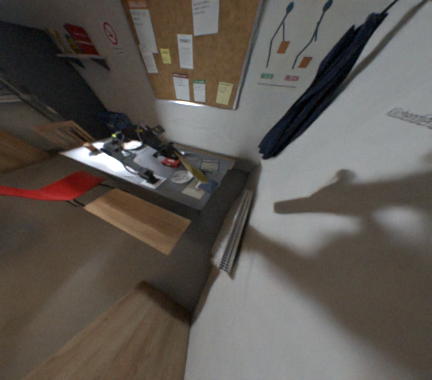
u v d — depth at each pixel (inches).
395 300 4.79
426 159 5.98
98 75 56.51
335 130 14.64
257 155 61.09
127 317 21.94
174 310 28.71
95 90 66.46
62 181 43.63
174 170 38.31
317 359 5.93
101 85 61.36
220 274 26.13
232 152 66.55
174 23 31.25
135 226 32.80
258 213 24.17
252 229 22.66
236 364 10.16
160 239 30.57
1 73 47.06
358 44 14.73
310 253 9.22
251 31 27.48
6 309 29.37
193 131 64.20
